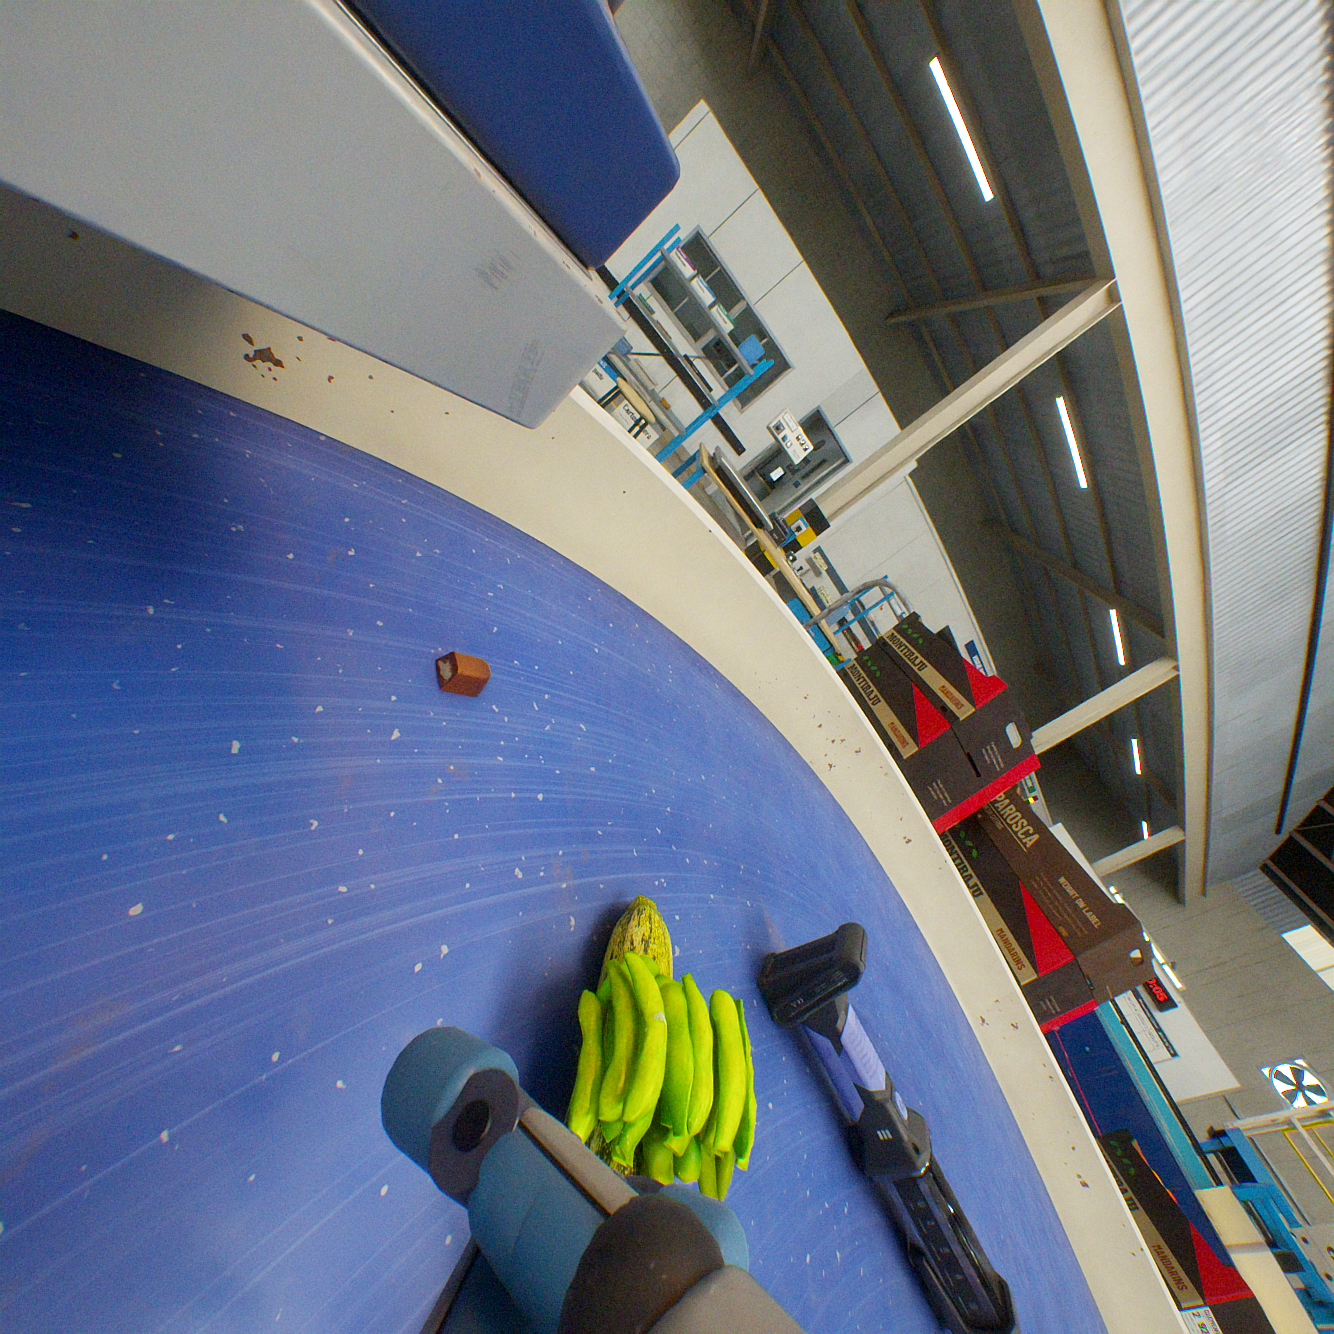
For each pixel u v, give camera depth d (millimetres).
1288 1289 1173
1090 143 2966
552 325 108
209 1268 81
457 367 103
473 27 62
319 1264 95
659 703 451
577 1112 133
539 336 109
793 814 584
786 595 2845
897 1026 495
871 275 8250
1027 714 14359
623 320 124
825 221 7795
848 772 780
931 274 6664
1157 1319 511
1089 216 3245
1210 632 5398
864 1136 292
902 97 4734
